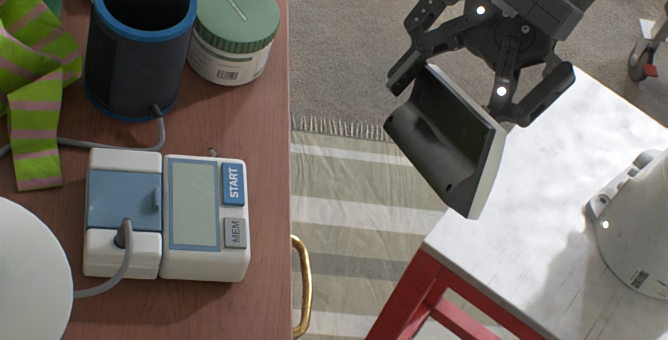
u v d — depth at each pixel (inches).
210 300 44.97
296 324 83.90
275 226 47.72
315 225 89.34
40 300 31.78
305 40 100.56
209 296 45.06
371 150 95.02
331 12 103.31
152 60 45.88
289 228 47.84
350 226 90.11
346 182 92.49
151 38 44.70
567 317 50.72
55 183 45.88
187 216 44.45
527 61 34.88
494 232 52.44
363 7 104.69
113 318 43.47
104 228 43.39
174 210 44.46
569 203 54.56
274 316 45.27
